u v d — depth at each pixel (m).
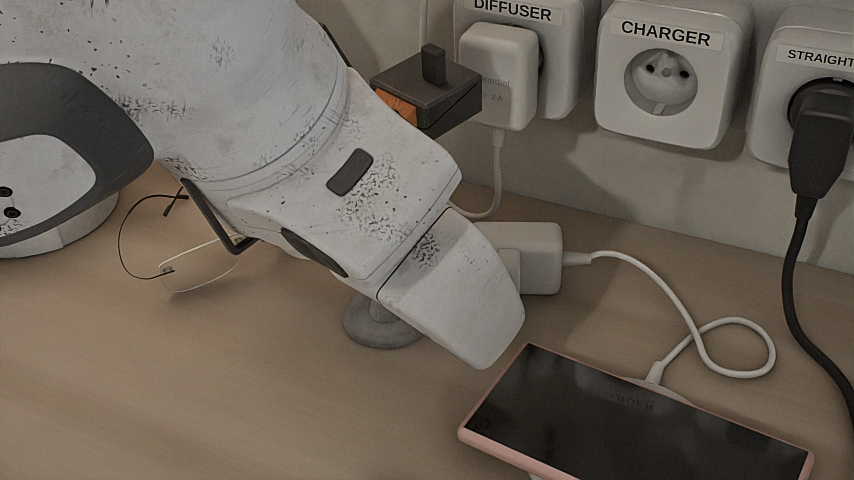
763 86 0.473
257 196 0.373
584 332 0.531
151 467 0.466
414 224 0.368
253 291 0.571
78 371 0.522
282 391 0.504
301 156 0.369
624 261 0.581
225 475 0.460
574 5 0.503
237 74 0.328
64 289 0.580
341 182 0.369
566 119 0.598
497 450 0.444
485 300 0.417
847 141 0.444
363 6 0.619
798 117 0.448
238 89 0.334
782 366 0.504
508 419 0.456
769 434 0.467
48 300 0.572
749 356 0.511
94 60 0.308
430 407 0.490
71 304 0.568
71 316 0.559
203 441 0.478
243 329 0.544
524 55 0.494
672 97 0.516
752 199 0.571
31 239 0.600
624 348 0.520
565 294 0.558
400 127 0.377
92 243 0.617
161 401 0.501
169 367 0.522
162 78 0.316
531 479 0.445
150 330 0.547
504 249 0.534
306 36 0.362
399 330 0.530
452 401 0.493
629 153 0.592
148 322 0.552
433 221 0.415
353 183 0.369
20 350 0.537
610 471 0.429
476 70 0.509
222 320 0.551
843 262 0.568
